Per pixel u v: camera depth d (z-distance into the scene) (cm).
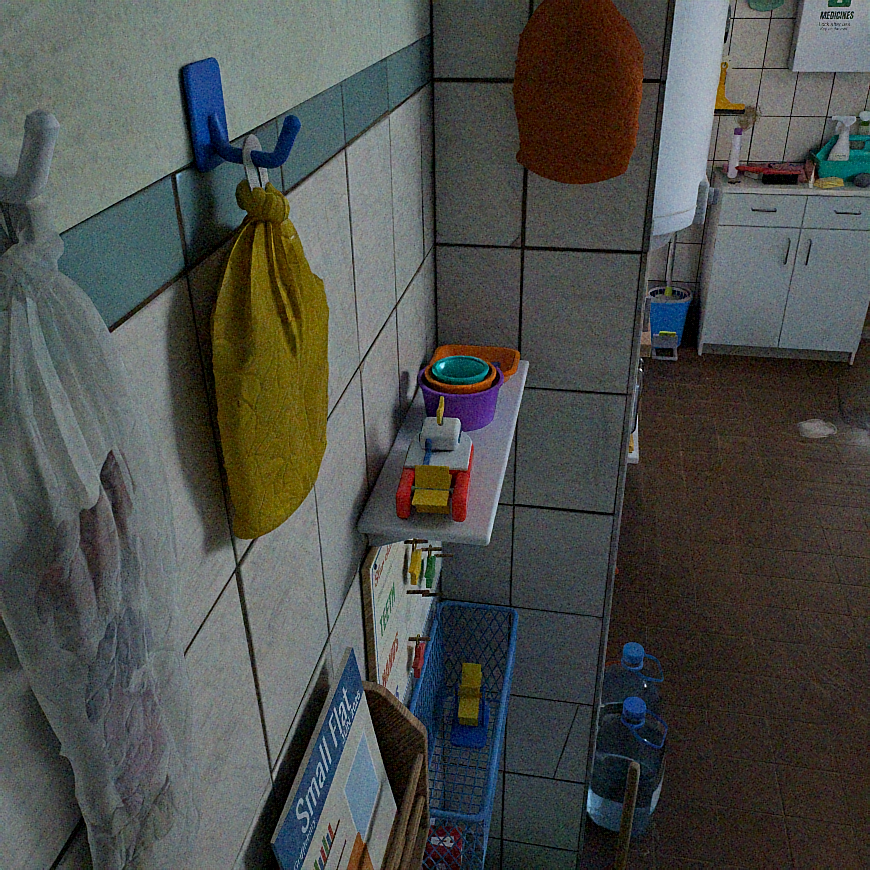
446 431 90.1
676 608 272.2
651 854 200.2
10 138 32.5
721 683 245.0
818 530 305.8
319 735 72.0
